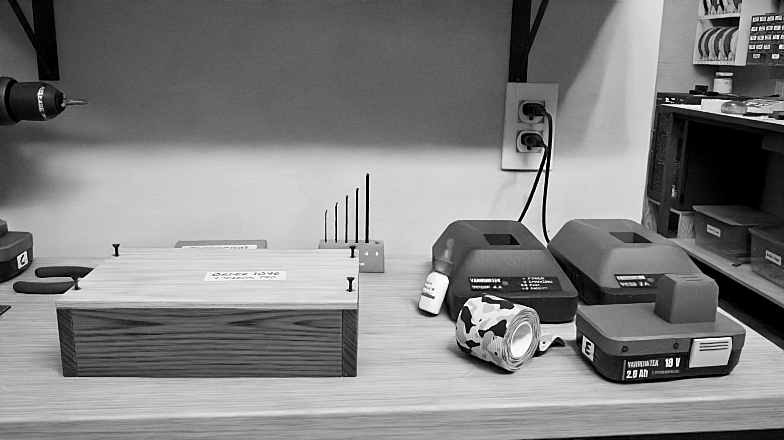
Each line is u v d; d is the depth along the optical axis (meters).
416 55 0.869
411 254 0.931
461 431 0.528
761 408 0.551
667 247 0.737
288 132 0.876
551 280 0.695
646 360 0.557
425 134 0.894
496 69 0.883
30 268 0.823
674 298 0.575
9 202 0.861
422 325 0.678
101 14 0.820
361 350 0.618
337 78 0.866
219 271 0.618
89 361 0.551
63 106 0.749
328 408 0.516
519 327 0.596
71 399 0.519
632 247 0.734
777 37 3.179
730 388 0.560
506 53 0.880
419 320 0.690
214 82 0.852
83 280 0.586
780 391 0.556
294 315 0.551
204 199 0.885
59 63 0.828
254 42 0.845
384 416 0.518
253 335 0.553
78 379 0.551
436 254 0.808
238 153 0.876
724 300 3.294
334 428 0.516
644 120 0.919
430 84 0.879
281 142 0.878
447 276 0.722
